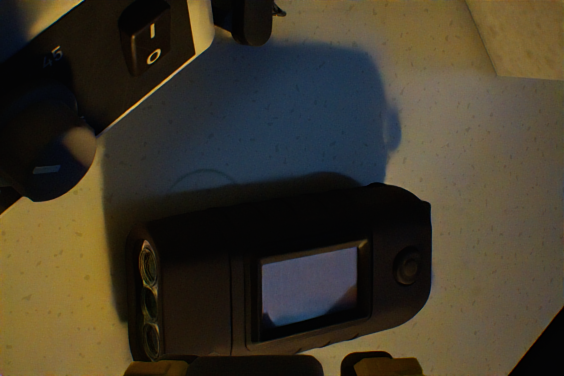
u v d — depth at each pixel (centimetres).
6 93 21.4
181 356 25.5
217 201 35.1
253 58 35.1
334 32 37.0
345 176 38.3
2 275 30.9
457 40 40.7
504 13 39.2
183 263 31.0
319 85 36.9
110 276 33.1
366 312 35.2
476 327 43.8
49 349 32.2
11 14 20.6
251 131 35.5
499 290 44.3
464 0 40.6
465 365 43.7
